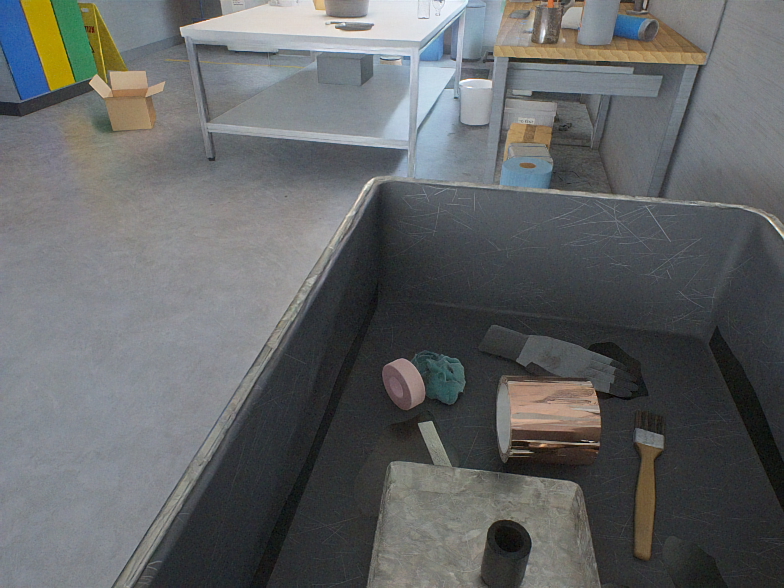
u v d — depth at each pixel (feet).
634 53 5.067
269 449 1.718
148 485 4.614
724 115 4.495
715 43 4.901
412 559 1.943
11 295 6.954
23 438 5.031
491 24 19.463
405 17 11.014
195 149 11.520
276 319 6.564
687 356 2.885
